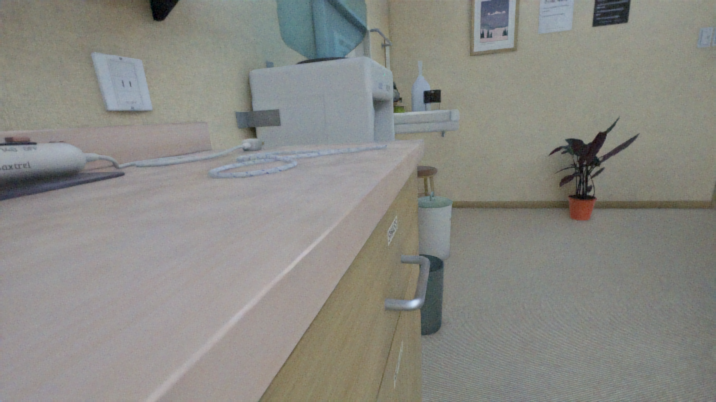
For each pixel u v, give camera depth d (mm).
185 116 687
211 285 107
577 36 2474
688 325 1285
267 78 839
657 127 2499
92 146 496
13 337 86
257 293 100
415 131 1329
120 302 100
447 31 2683
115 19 545
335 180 271
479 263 1921
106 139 516
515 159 2811
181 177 350
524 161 2798
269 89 846
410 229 532
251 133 911
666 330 1266
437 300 1305
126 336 83
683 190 2565
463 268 1875
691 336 1226
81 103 496
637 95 2478
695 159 2493
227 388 84
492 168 2878
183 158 513
